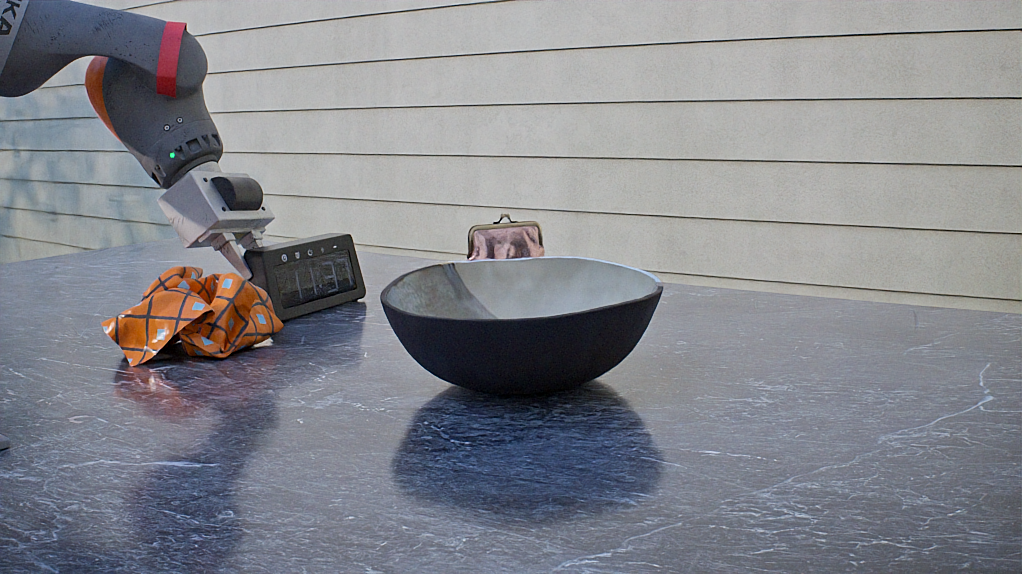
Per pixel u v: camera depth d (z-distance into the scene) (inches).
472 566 23.21
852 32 74.48
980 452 28.03
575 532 24.87
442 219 101.27
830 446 29.65
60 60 47.47
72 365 41.80
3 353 43.85
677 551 23.47
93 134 140.71
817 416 32.43
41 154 151.42
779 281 80.23
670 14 83.89
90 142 141.30
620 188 88.39
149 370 40.98
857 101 75.01
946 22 70.07
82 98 141.92
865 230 75.50
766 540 23.70
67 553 23.75
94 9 48.62
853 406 33.14
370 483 28.57
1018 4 66.82
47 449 31.35
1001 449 28.08
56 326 49.27
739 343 42.14
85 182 143.06
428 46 100.20
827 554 22.67
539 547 24.10
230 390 38.03
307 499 27.45
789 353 40.15
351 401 36.41
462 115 98.55
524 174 94.62
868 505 25.19
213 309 44.42
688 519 25.25
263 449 31.51
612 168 88.81
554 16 90.98
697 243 84.33
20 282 61.80
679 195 84.92
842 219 76.34
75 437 32.57
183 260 68.85
